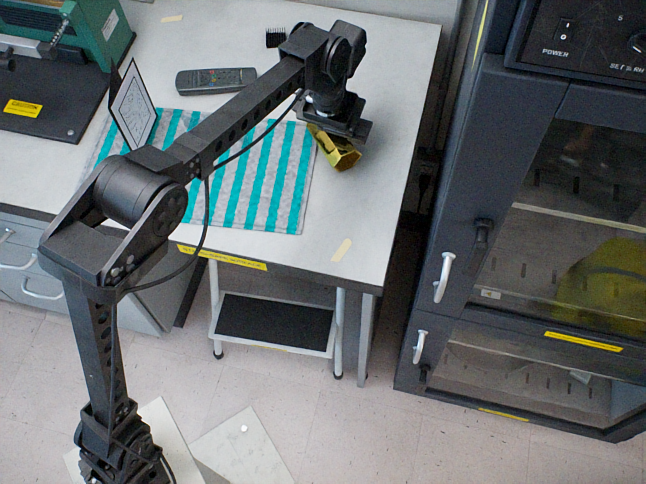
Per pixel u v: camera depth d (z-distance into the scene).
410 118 1.166
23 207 1.097
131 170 0.622
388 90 1.200
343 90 0.929
